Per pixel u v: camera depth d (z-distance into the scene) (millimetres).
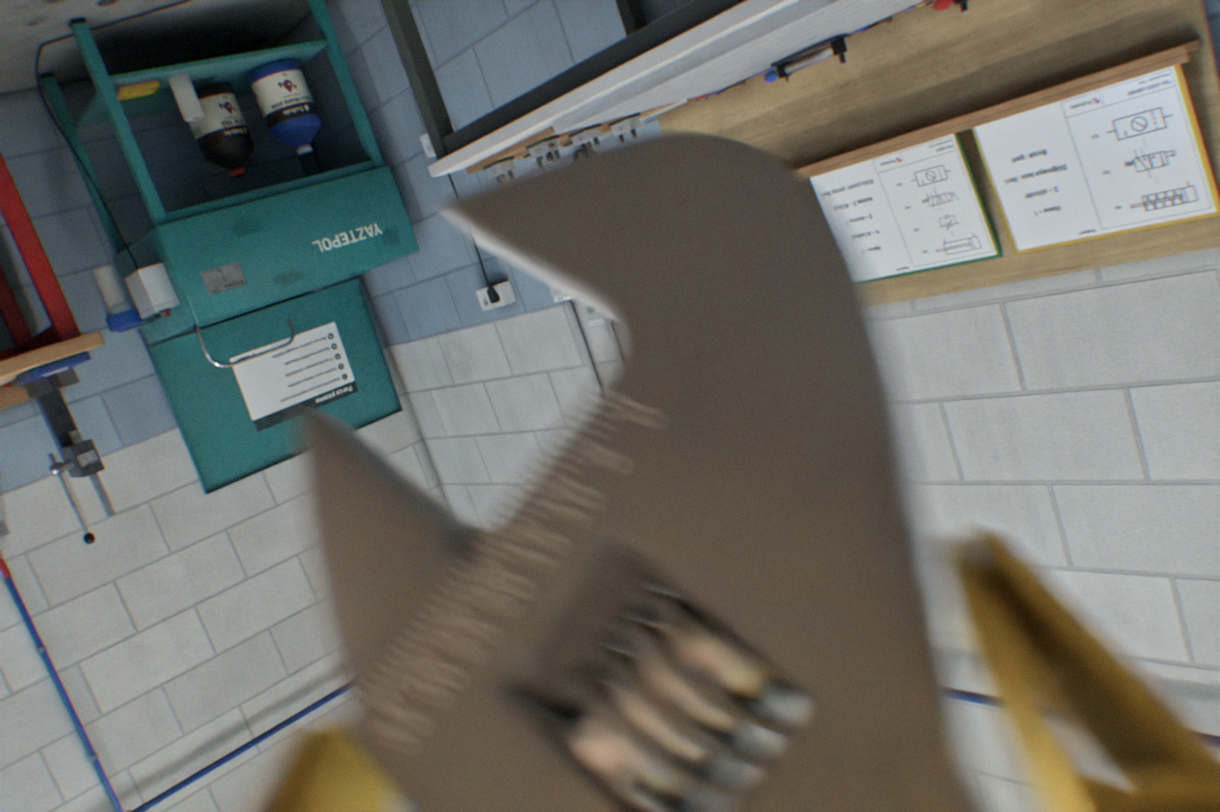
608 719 74
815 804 69
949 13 1868
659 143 88
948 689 69
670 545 77
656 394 81
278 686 3739
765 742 3201
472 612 81
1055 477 2108
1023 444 2134
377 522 88
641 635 76
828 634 72
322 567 89
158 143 3582
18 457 3271
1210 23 1609
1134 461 1971
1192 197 1678
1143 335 1868
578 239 88
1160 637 2070
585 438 82
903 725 69
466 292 3497
